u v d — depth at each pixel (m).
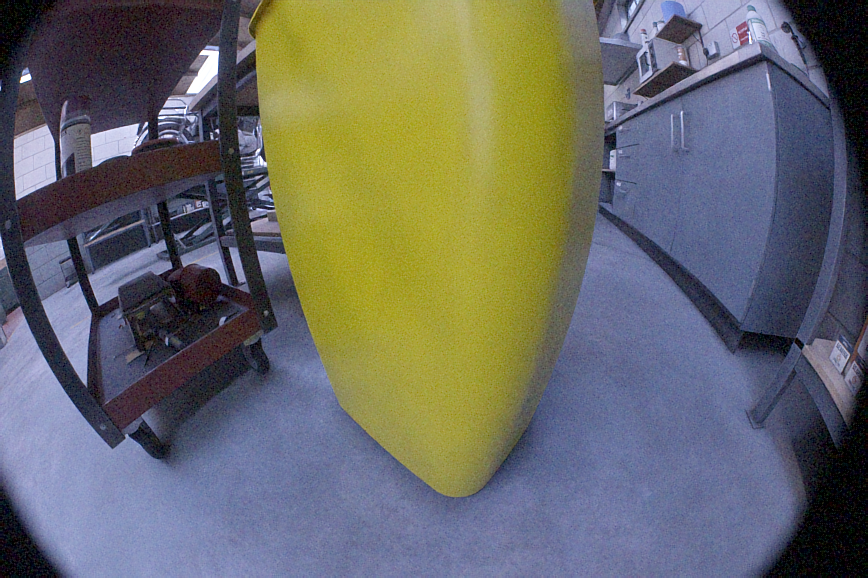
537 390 0.245
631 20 1.167
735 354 0.357
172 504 0.200
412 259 0.148
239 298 0.552
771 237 0.209
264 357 0.512
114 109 0.300
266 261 1.332
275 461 0.340
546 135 0.090
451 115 0.096
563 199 0.107
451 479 0.247
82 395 0.136
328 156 0.171
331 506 0.279
